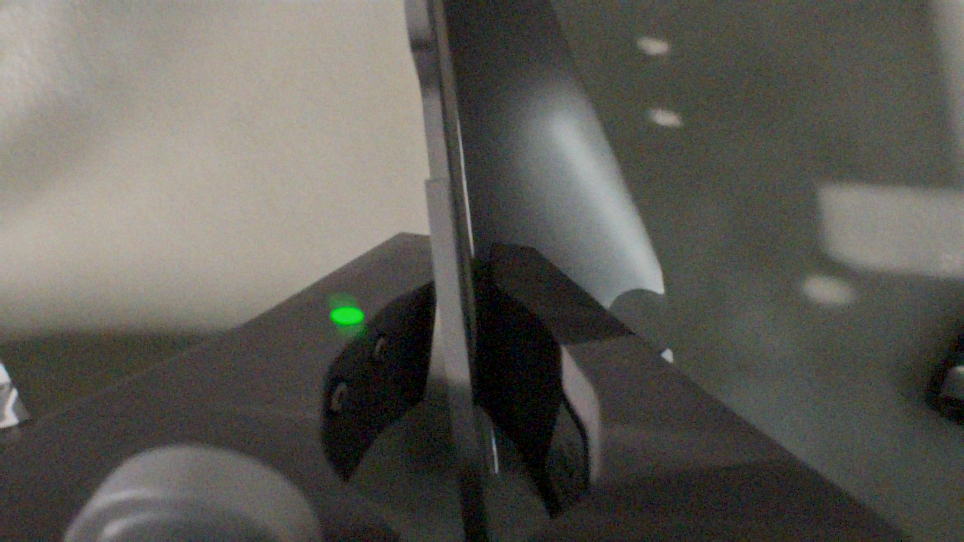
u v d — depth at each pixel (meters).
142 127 0.134
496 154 0.130
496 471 0.127
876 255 0.135
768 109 0.136
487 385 0.103
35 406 0.131
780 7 0.137
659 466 0.060
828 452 0.133
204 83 0.135
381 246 0.106
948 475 0.133
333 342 0.074
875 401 0.134
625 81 0.136
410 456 0.132
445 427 0.132
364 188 0.134
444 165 0.092
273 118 0.134
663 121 0.136
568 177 0.130
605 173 0.130
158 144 0.134
